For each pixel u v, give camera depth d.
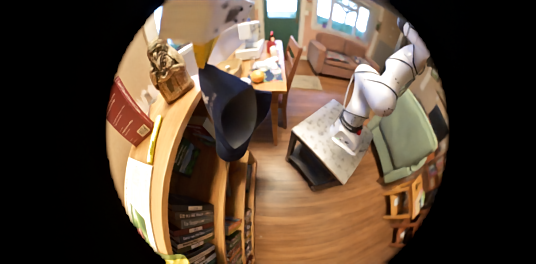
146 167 0.100
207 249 0.167
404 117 0.500
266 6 1.230
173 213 0.126
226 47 0.761
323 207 0.817
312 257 0.523
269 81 0.545
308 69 2.052
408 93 0.411
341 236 0.618
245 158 0.698
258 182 0.960
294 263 0.496
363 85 0.300
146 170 0.097
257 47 0.683
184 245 0.095
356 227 0.640
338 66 1.658
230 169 0.655
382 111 0.236
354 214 0.729
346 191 0.877
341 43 1.585
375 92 0.242
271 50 0.688
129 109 0.071
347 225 0.676
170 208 0.127
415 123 0.373
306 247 0.601
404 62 0.130
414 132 0.389
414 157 0.380
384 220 0.577
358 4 0.762
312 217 0.773
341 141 0.526
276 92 0.514
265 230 0.715
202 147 0.434
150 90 0.200
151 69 0.097
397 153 0.601
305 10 1.276
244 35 0.552
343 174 0.452
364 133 0.572
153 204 0.073
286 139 1.199
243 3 0.065
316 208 0.818
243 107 0.192
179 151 0.298
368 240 0.494
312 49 1.729
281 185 0.947
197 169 0.378
